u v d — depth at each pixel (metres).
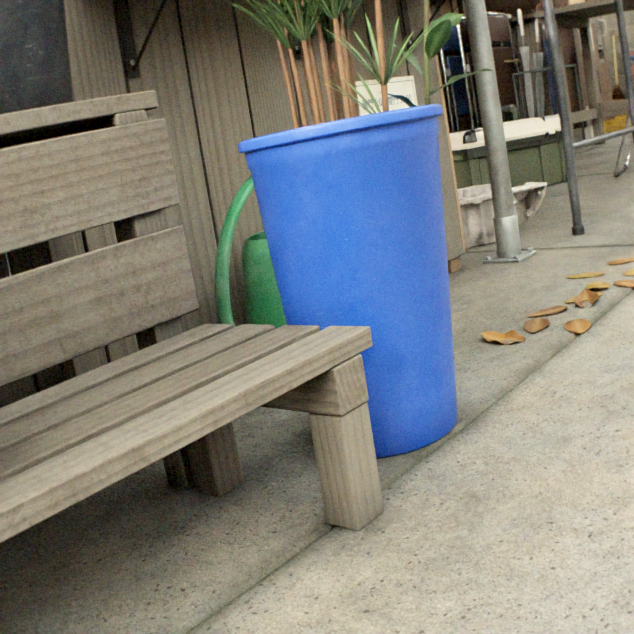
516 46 5.245
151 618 0.627
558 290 1.425
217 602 0.636
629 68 2.243
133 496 0.885
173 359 0.741
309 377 0.659
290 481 0.849
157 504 0.852
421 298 0.832
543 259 1.721
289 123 1.352
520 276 1.600
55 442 0.562
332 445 0.704
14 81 0.737
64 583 0.708
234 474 0.857
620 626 0.497
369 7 1.517
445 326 0.869
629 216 2.061
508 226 1.763
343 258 0.804
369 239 0.798
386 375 0.835
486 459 0.803
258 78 1.295
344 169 0.779
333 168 0.780
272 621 0.595
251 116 1.288
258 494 0.831
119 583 0.693
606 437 0.789
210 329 0.838
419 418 0.856
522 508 0.688
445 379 0.875
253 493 0.836
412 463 0.838
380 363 0.831
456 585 0.594
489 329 1.268
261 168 0.824
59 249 0.961
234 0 1.250
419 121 0.800
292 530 0.738
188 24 1.180
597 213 2.208
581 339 1.120
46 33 0.761
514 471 0.763
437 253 0.845
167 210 1.160
